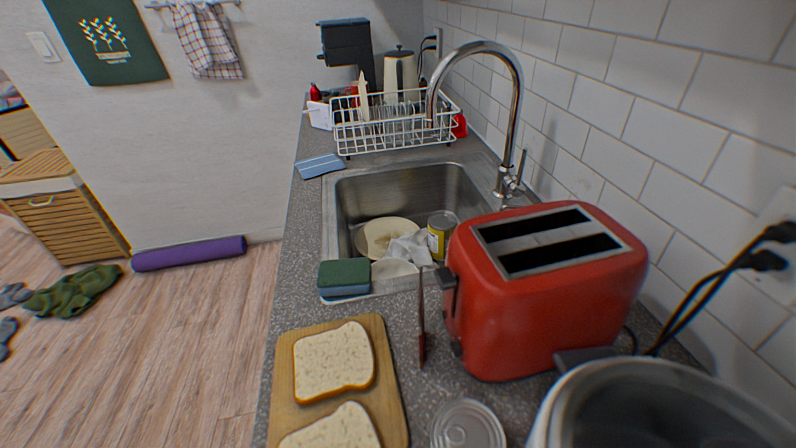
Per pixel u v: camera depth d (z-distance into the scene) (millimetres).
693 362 473
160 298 1816
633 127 525
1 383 1462
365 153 1079
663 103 469
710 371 460
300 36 1550
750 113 371
